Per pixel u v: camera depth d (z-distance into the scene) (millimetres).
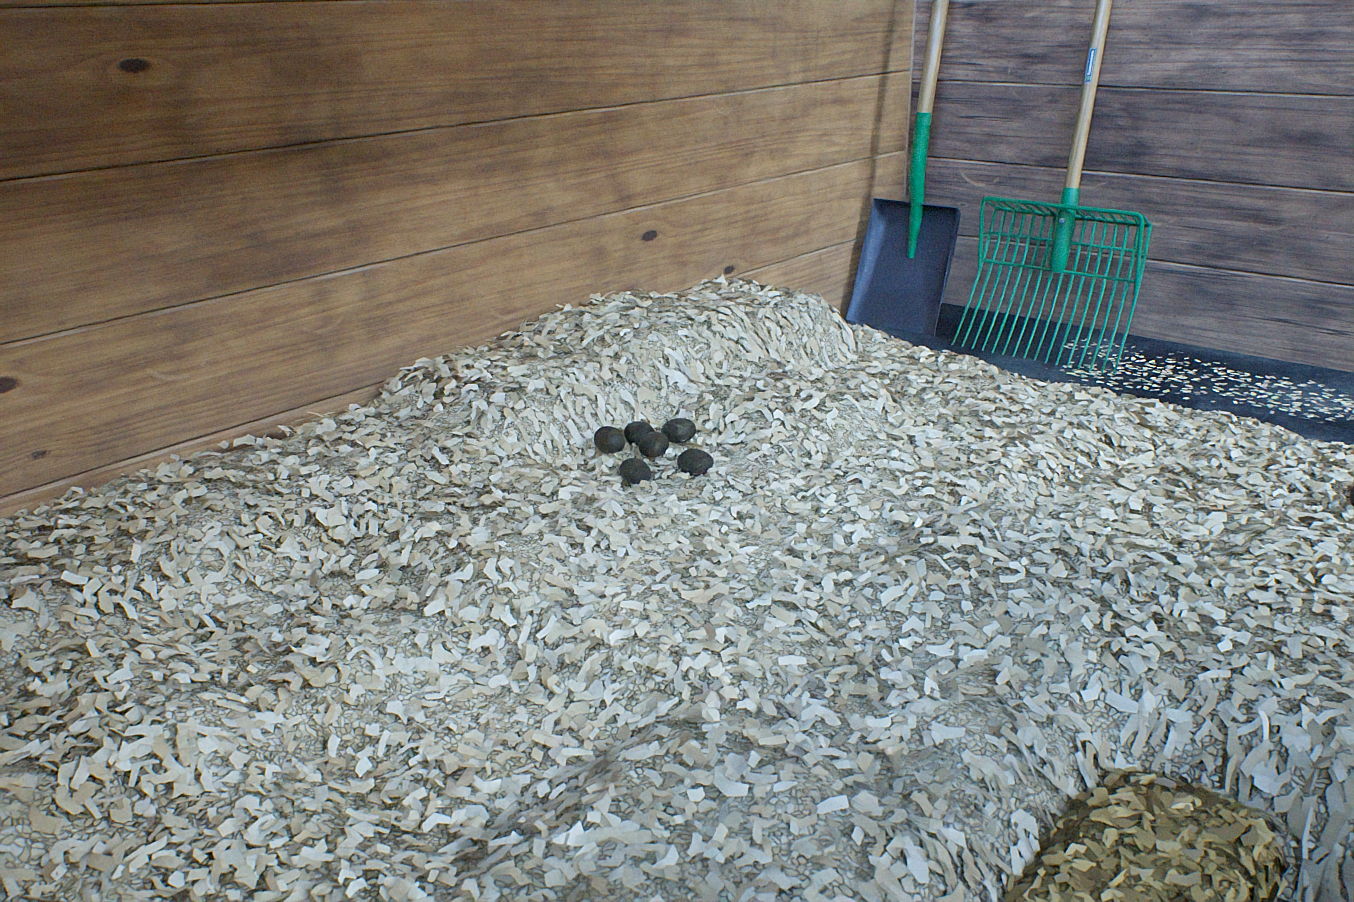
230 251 1605
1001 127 2746
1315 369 2417
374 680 1179
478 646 1256
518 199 1983
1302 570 1360
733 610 1298
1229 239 2487
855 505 1542
